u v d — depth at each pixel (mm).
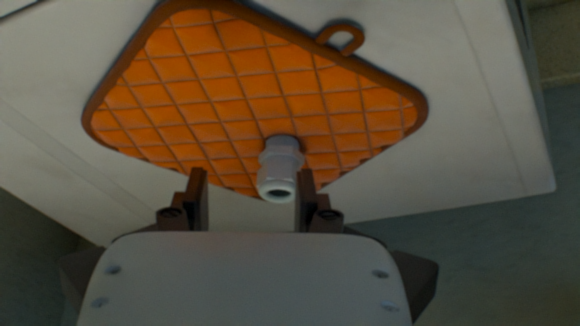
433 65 376
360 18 347
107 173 527
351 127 423
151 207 577
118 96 407
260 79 384
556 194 601
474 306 587
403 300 188
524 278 577
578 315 536
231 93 397
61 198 578
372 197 526
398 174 490
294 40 354
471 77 382
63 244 856
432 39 356
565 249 571
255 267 196
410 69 381
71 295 220
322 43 359
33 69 409
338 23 352
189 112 418
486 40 352
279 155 425
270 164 420
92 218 611
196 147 456
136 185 542
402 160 472
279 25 347
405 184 503
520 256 589
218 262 198
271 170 418
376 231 676
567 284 555
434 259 630
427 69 379
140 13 356
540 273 572
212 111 416
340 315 173
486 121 420
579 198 588
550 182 483
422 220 657
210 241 215
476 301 588
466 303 592
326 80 381
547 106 651
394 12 341
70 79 416
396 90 389
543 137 436
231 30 347
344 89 388
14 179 553
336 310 176
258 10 348
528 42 475
